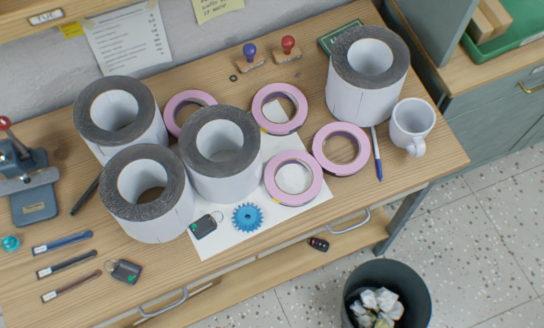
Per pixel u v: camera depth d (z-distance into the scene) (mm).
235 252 1206
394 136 1246
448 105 1426
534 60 1382
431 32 1338
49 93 1286
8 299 1172
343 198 1252
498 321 2038
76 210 1223
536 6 1432
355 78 1181
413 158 1287
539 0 1438
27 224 1216
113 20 1163
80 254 1202
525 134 2014
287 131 1286
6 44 1111
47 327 1152
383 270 1899
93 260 1200
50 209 1225
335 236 1864
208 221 1219
